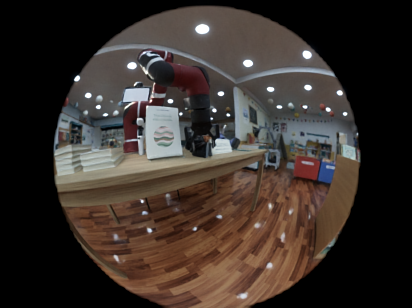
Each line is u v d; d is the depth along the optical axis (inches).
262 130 157.67
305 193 39.63
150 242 20.16
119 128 167.46
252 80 73.67
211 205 46.04
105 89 47.50
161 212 37.87
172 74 7.02
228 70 70.62
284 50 18.59
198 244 22.98
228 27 15.39
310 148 120.40
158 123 13.95
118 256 8.20
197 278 10.19
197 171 14.39
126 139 21.20
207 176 15.85
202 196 54.92
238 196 53.26
